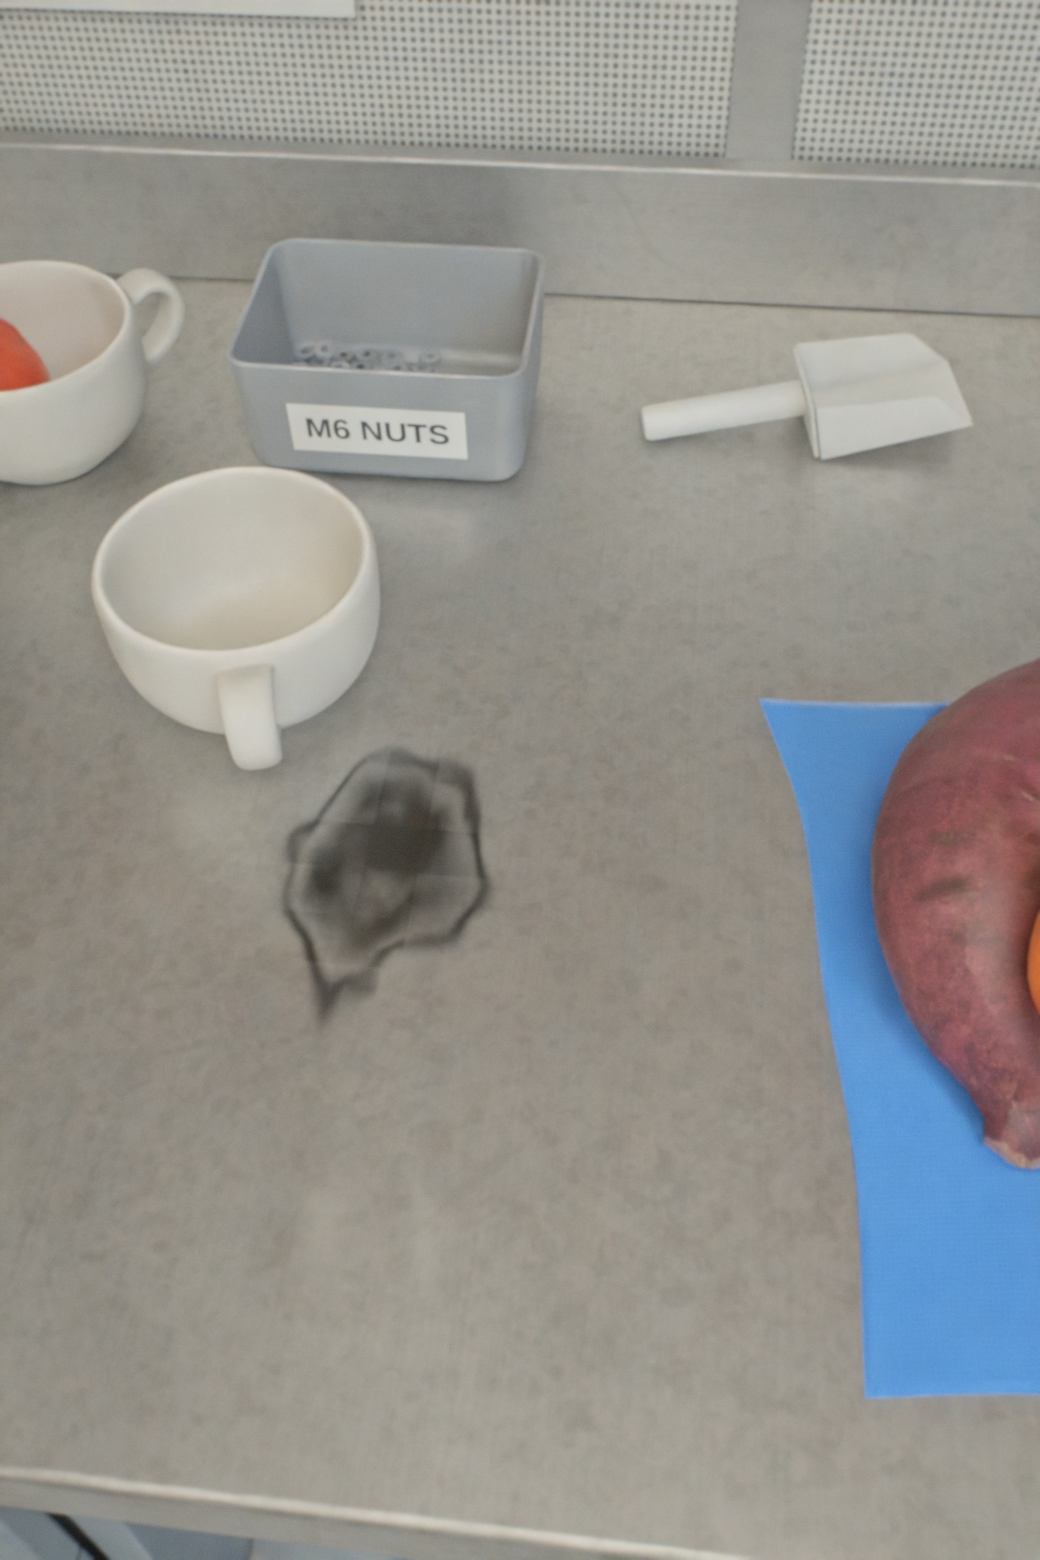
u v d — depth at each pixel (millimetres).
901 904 455
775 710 575
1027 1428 407
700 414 672
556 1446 406
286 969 507
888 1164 455
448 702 584
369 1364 422
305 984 503
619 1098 473
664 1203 450
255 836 544
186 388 720
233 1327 429
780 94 686
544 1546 392
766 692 583
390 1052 485
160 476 678
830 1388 415
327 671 537
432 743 571
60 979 506
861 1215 445
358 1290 435
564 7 670
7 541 651
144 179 742
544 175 715
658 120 704
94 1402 417
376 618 558
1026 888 440
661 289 754
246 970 507
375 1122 470
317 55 700
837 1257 438
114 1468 405
